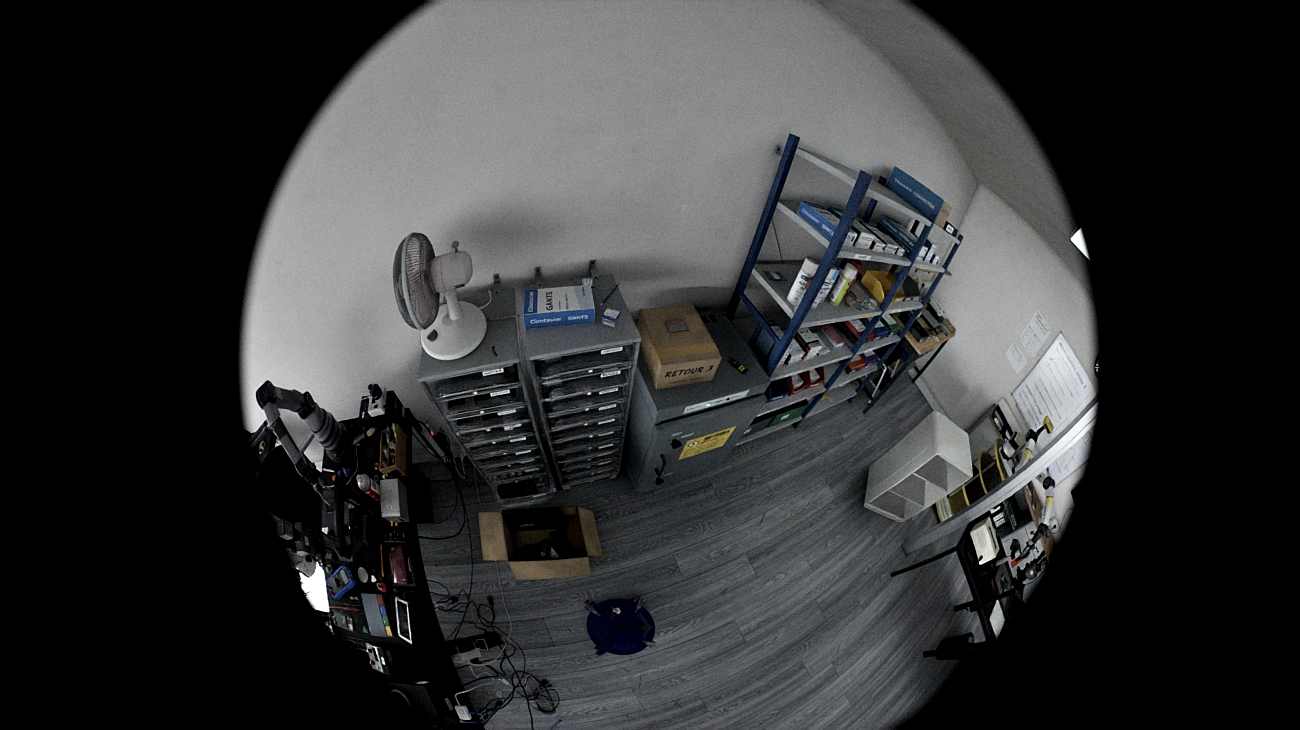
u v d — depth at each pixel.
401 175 0.601
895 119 1.039
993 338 2.047
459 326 0.870
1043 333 1.347
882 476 1.946
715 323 1.578
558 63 0.587
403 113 0.447
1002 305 1.861
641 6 0.490
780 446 2.305
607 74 0.678
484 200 0.845
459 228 0.869
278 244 0.354
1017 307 1.660
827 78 0.828
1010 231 1.513
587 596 1.394
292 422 0.807
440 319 0.863
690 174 1.088
